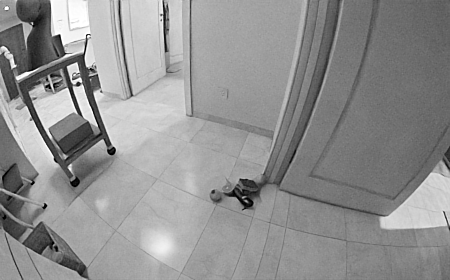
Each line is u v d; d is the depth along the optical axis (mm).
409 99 354
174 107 1695
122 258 559
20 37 1975
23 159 678
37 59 471
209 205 840
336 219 738
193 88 1374
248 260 608
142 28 1686
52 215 621
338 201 783
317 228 711
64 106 1749
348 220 719
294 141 751
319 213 783
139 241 643
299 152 726
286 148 778
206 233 713
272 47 946
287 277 528
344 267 507
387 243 527
